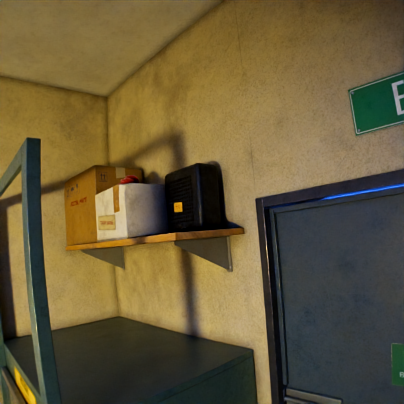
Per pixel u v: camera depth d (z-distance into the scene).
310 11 0.834
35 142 0.590
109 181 1.285
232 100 1.056
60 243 1.477
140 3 1.042
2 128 1.316
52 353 0.565
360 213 0.791
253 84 0.991
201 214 0.993
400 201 0.717
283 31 0.903
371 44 0.717
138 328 1.374
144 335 1.257
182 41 1.250
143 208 1.083
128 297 1.578
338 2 0.771
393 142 0.694
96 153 1.671
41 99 1.465
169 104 1.310
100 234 1.180
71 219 1.405
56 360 0.974
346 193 0.789
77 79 1.496
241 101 1.028
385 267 0.743
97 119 1.692
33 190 0.580
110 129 1.706
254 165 0.994
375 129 0.721
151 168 1.405
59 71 1.391
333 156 0.807
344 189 0.781
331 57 0.798
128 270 1.569
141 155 1.466
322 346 0.865
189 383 0.799
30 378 0.818
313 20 0.829
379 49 0.704
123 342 1.172
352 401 0.791
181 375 0.835
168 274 1.323
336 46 0.785
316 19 0.822
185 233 0.851
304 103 0.863
